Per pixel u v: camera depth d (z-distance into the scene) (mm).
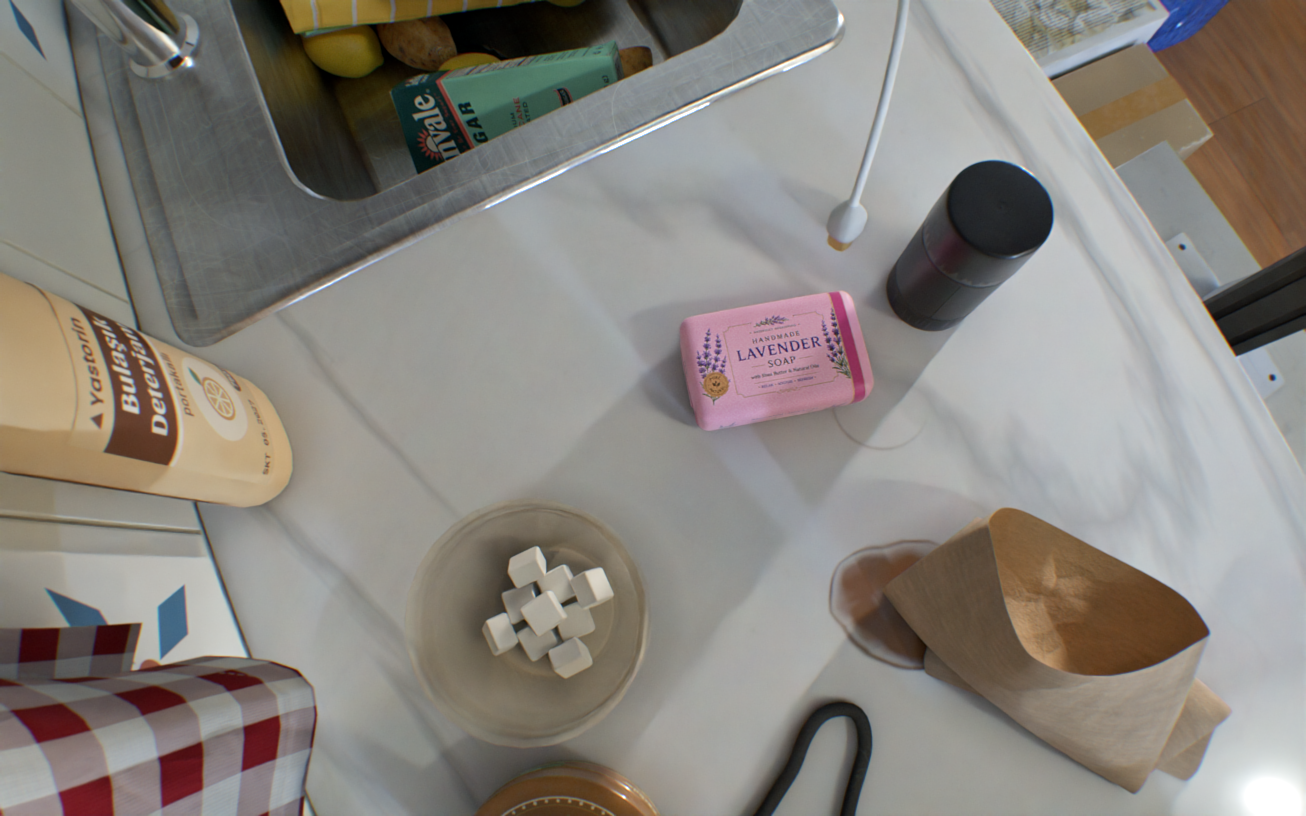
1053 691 291
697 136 424
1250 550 364
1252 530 366
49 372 230
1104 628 346
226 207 426
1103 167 410
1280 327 602
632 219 415
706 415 359
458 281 412
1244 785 341
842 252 406
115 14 391
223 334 410
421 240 418
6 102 361
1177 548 367
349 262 413
